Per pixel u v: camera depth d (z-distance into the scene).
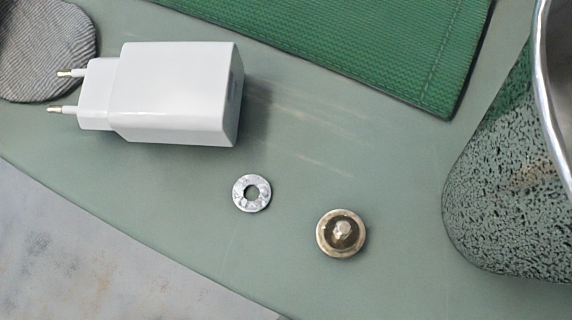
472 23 0.208
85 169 0.204
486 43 0.212
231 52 0.181
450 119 0.203
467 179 0.143
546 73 0.075
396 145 0.201
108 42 0.220
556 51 0.128
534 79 0.076
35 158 0.206
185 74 0.180
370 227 0.192
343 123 0.204
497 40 0.212
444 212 0.185
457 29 0.208
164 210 0.197
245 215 0.196
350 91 0.208
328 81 0.209
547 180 0.083
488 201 0.123
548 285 0.182
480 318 0.181
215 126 0.176
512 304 0.181
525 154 0.090
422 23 0.210
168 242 0.194
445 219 0.185
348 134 0.203
